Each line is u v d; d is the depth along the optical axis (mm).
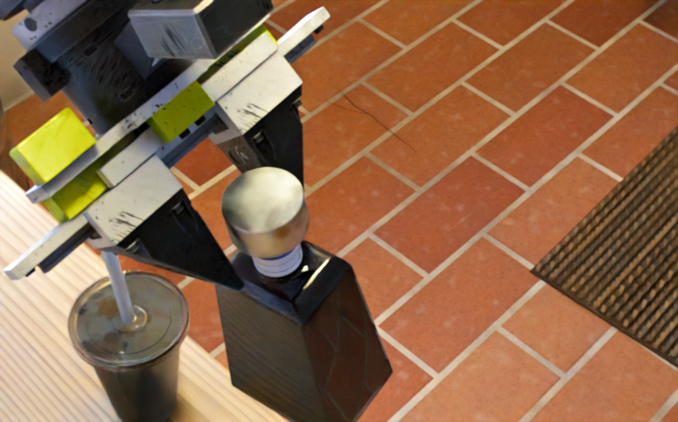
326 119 2210
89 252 854
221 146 548
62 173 478
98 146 486
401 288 1921
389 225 2020
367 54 2351
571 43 2390
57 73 492
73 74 489
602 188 2096
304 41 553
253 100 521
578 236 1991
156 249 501
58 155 474
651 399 1777
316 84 2281
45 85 489
